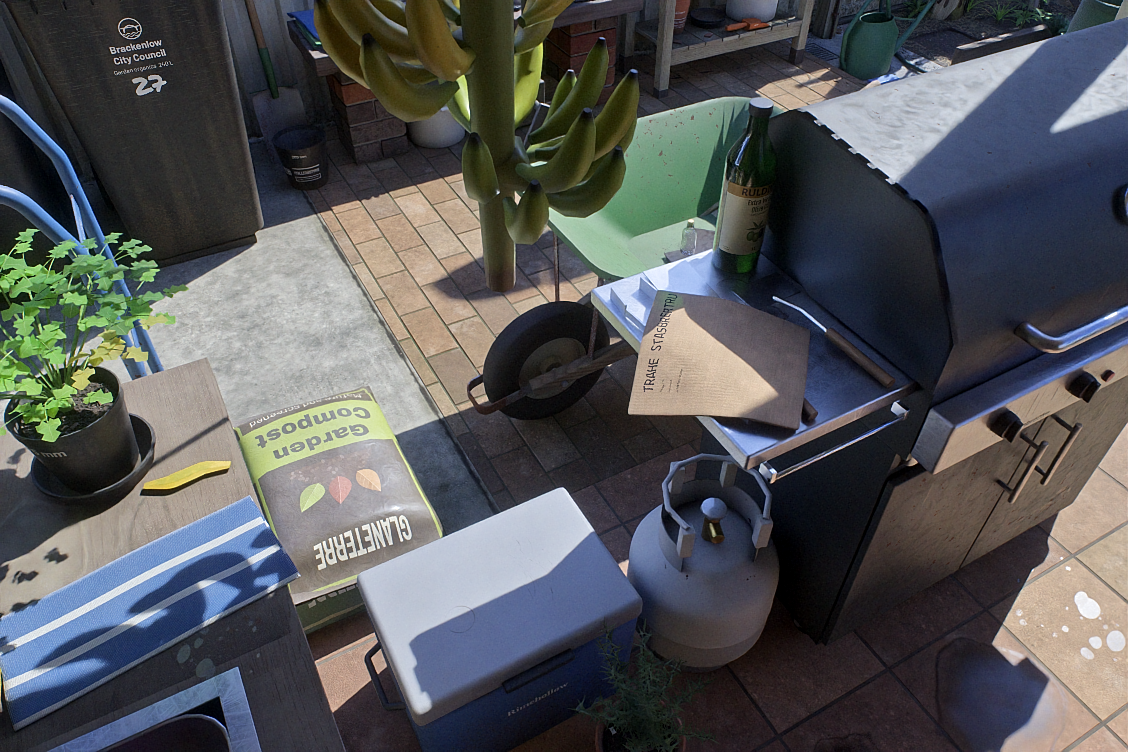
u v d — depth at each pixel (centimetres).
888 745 169.6
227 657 86.8
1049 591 195.9
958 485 151.7
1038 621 190.2
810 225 131.8
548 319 211.0
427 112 70.7
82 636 88.2
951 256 112.6
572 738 170.4
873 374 122.9
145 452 107.0
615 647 151.2
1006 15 487.3
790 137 129.1
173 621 89.5
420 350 257.9
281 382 246.8
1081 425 152.1
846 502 149.8
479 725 152.8
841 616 165.5
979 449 130.9
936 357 117.6
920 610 192.1
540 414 231.1
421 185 329.3
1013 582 197.7
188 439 109.1
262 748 80.0
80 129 245.9
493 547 162.7
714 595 159.9
